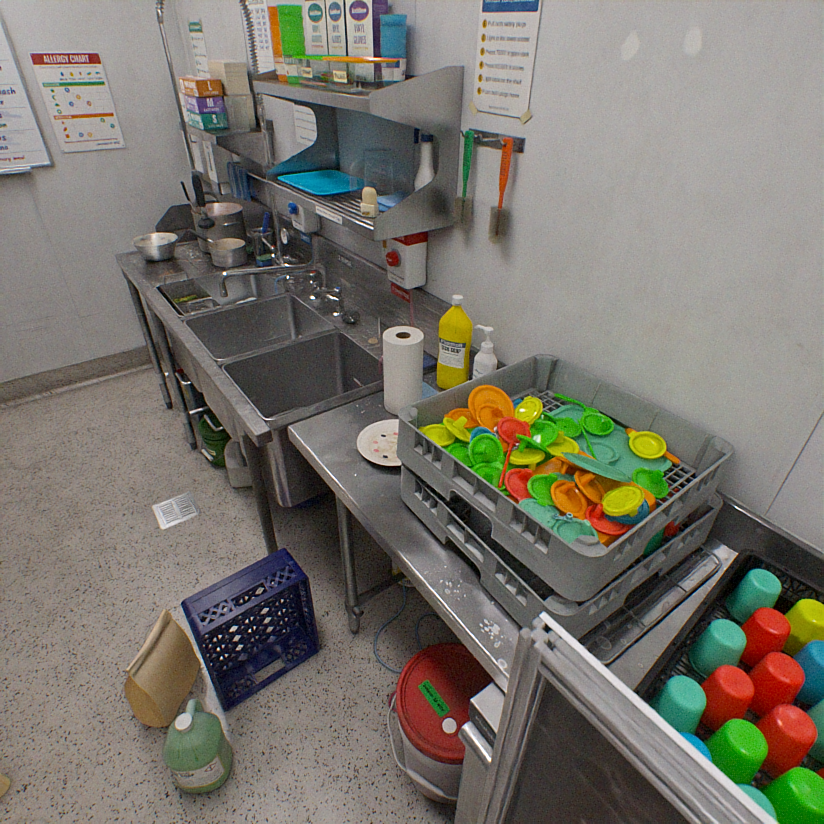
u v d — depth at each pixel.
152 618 2.008
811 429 0.944
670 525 1.109
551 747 0.420
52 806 1.516
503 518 0.923
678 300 1.067
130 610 2.035
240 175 2.582
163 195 3.104
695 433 1.112
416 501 1.170
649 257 1.087
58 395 3.240
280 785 1.564
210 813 1.506
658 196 1.030
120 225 3.049
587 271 1.222
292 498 1.706
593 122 1.089
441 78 1.296
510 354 1.533
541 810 0.475
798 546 1.015
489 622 0.990
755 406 1.013
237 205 2.726
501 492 0.976
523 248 1.357
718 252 0.975
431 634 1.964
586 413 1.248
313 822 1.491
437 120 1.344
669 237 1.040
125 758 1.619
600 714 0.319
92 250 3.027
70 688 1.790
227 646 1.789
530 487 0.974
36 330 3.054
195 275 2.406
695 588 1.043
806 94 0.797
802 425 0.956
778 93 0.824
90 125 2.749
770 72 0.824
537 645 0.352
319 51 1.671
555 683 0.347
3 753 1.627
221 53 2.475
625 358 1.216
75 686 1.796
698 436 1.108
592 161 1.120
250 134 2.272
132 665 1.538
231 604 1.571
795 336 0.917
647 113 0.995
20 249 2.831
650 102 0.984
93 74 2.660
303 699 1.767
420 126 1.324
